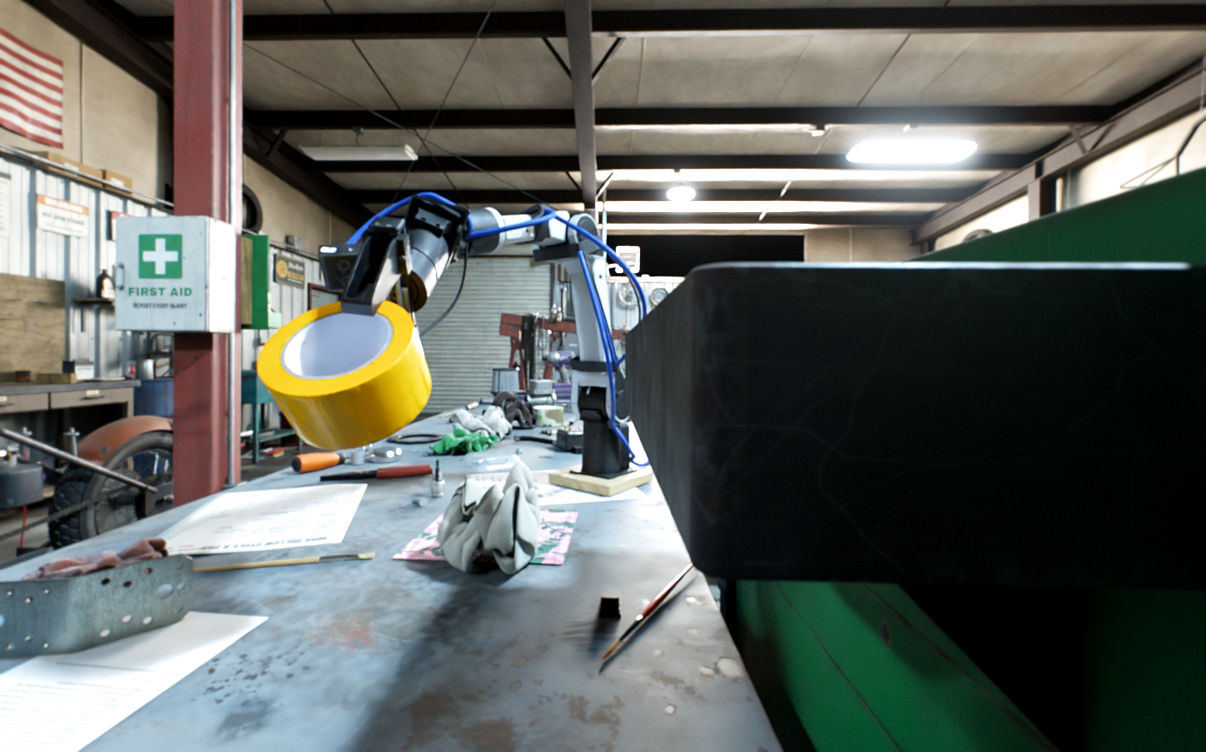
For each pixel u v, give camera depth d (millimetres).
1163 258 126
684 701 324
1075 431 108
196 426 1697
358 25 4316
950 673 202
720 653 377
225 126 1746
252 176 6010
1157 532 108
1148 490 108
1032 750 163
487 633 401
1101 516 108
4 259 3412
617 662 364
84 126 4069
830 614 308
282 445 5942
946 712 204
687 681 344
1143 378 108
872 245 8950
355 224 8165
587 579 499
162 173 4781
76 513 1810
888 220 8788
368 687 335
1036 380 108
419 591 471
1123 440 108
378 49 4712
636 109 5663
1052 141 6208
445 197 7908
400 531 630
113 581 382
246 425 5739
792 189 7749
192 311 1570
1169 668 124
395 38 4296
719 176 7276
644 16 4244
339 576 501
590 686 338
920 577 110
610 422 828
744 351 110
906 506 109
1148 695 129
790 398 110
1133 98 5287
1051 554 109
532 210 723
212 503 740
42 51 3757
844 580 111
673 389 145
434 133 6182
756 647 449
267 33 4264
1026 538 109
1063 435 108
